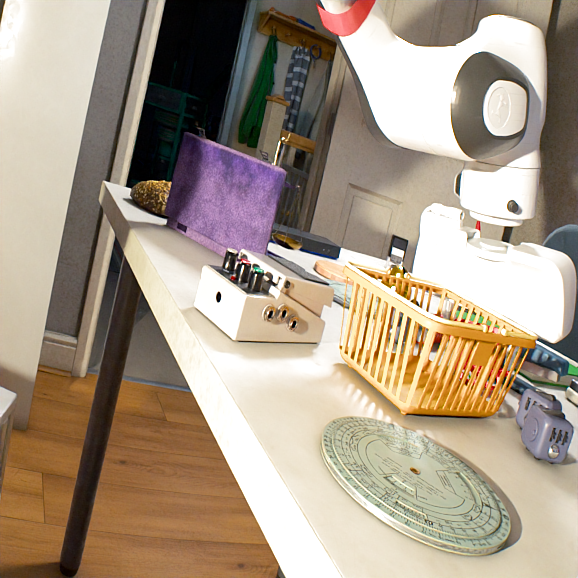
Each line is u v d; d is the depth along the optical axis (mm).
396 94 563
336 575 247
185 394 2179
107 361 1097
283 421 387
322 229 2127
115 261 3578
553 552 297
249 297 508
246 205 796
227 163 829
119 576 1199
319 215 2128
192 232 871
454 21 1962
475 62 485
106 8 1504
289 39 4683
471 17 1949
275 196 764
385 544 275
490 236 1960
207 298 553
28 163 1518
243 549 1401
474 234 620
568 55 1972
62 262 1992
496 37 515
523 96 495
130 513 1423
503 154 533
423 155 2016
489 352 447
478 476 362
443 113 501
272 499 319
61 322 2023
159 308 613
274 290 532
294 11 4678
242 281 542
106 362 1098
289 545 291
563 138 1947
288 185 867
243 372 451
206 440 1893
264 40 4657
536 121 523
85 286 2023
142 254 725
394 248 1184
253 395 415
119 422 1843
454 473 356
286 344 545
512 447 440
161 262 694
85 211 1984
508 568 274
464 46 514
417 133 547
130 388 2094
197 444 1852
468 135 490
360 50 572
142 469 1629
